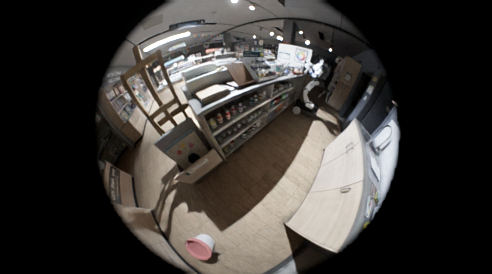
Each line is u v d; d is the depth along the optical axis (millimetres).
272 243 394
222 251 298
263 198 839
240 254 283
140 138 1279
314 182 800
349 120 1187
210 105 493
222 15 966
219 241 416
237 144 1219
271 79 836
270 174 1039
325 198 409
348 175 318
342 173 411
